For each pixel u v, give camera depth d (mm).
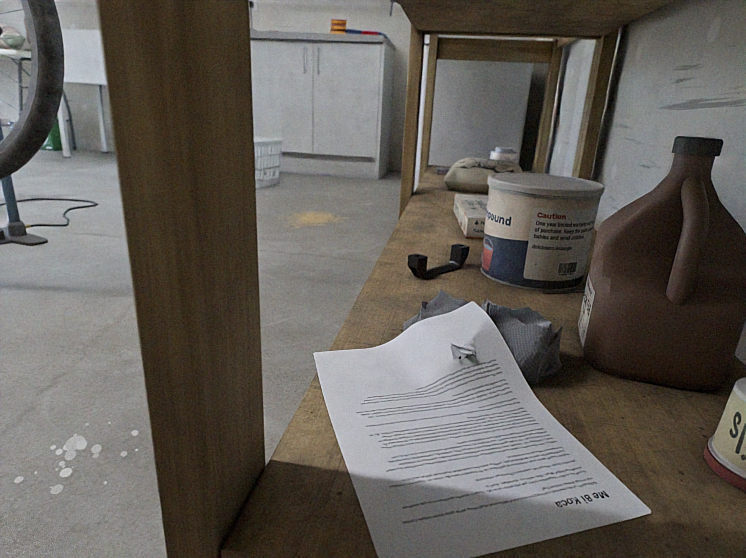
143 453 730
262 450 393
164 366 280
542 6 1032
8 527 597
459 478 393
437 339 555
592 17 1123
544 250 787
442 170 2119
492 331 544
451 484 386
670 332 521
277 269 1541
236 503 349
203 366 279
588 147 1479
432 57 2224
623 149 1315
